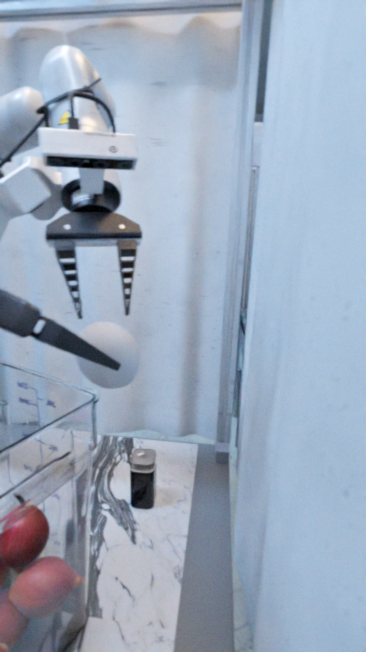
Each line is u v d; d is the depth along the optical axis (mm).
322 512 197
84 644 475
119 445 930
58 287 909
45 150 299
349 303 172
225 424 897
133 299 889
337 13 190
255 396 513
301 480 222
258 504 489
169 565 593
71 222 369
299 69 368
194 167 778
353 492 170
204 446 941
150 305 901
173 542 638
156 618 510
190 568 592
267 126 624
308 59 341
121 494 754
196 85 732
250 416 547
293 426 238
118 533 654
